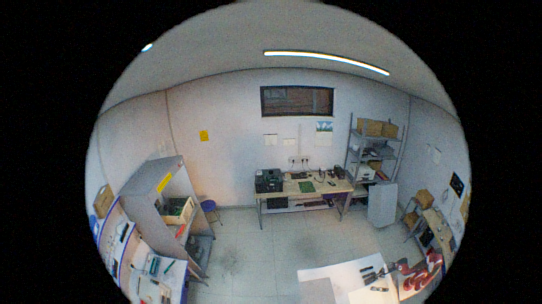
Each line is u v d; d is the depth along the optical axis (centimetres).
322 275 127.2
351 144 259.3
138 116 126.2
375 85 195.1
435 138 161.5
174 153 234.8
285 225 281.3
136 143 133.0
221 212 312.5
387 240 227.2
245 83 193.3
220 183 285.3
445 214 142.0
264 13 26.1
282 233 265.9
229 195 302.2
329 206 291.8
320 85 200.7
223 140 240.5
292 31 49.6
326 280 121.8
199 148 243.3
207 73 157.3
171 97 185.4
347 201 251.4
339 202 327.0
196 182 279.8
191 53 60.3
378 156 231.8
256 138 243.9
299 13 25.7
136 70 34.3
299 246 241.4
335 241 243.8
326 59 115.4
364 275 117.2
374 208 255.0
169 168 137.0
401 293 89.5
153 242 136.3
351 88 202.1
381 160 280.9
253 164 269.2
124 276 65.2
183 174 177.5
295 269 206.1
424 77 45.8
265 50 89.0
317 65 156.7
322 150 263.2
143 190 103.7
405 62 43.8
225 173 274.5
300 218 294.4
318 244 242.0
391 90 196.5
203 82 182.8
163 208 177.6
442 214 151.5
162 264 126.6
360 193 274.5
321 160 274.0
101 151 65.3
